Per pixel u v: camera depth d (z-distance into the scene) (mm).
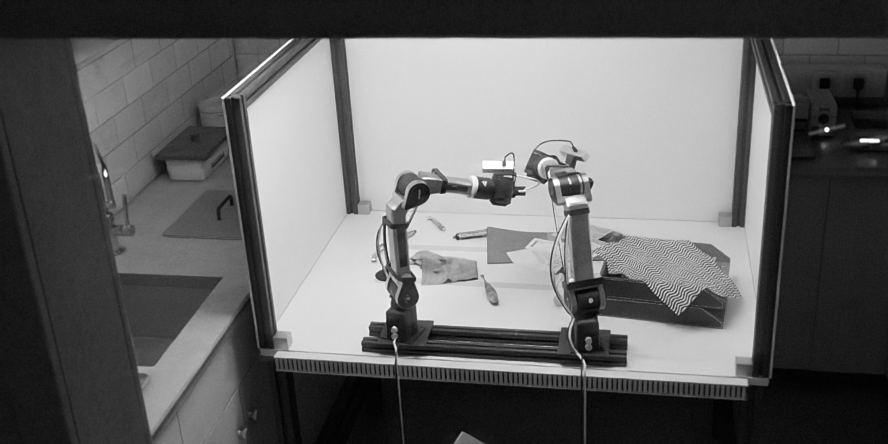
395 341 2718
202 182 3601
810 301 3696
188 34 832
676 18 762
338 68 3344
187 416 2528
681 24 763
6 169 916
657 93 3223
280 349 2777
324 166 3291
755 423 2620
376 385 3796
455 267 3133
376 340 2745
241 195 2602
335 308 2964
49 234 986
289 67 2830
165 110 3721
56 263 999
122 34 842
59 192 1001
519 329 2755
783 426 3680
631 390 2605
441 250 3266
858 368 3774
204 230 3224
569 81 3258
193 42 3937
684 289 2739
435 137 3417
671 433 3674
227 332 2716
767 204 2365
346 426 3426
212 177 3639
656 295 2755
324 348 2772
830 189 3516
